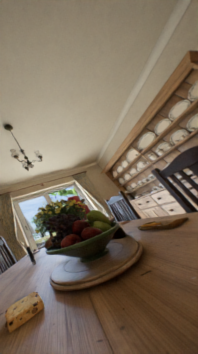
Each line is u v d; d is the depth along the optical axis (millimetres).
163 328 128
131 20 1197
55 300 256
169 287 178
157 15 1229
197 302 142
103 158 3653
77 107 1888
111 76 1631
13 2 890
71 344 149
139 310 160
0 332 220
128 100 2103
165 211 2062
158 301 162
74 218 446
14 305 268
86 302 214
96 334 149
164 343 116
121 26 1211
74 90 1631
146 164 2273
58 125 2084
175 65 1458
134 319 150
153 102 1617
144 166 2300
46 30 1066
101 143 3104
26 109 1641
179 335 117
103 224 399
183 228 387
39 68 1290
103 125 2490
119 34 1262
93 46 1278
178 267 214
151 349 115
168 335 121
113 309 177
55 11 991
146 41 1402
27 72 1286
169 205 1942
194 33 1237
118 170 3227
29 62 1219
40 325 200
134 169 2733
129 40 1338
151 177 2303
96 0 1011
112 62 1480
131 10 1134
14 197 3269
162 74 1598
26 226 3047
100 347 133
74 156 3232
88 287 258
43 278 414
